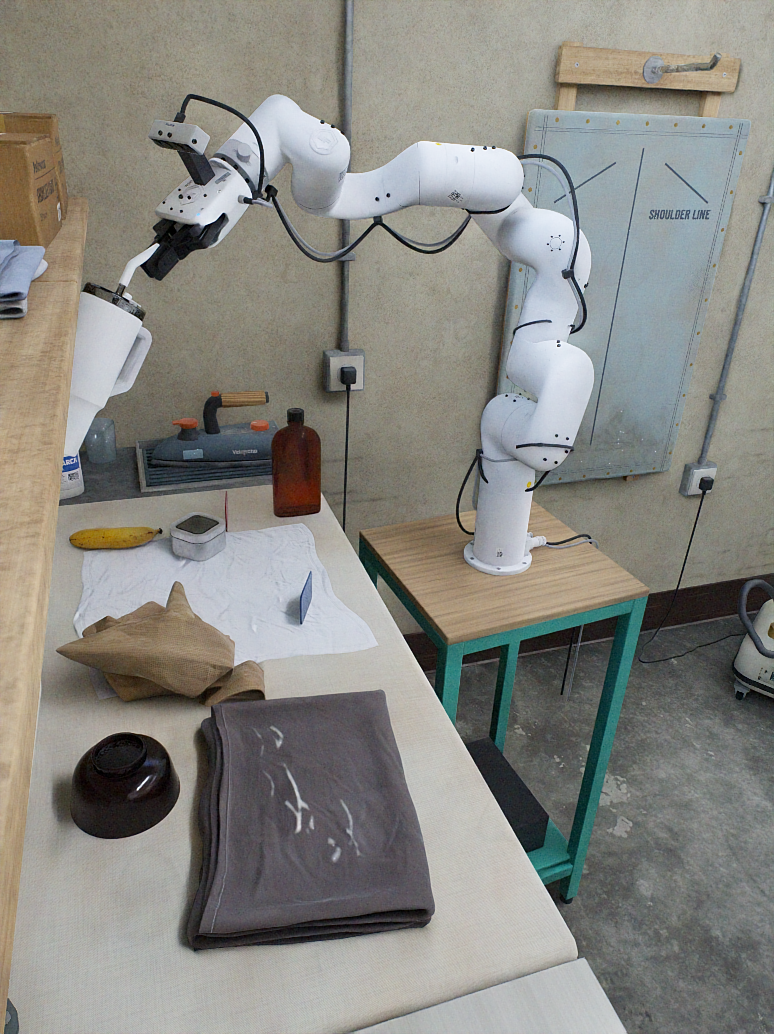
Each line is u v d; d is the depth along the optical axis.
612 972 1.612
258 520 1.473
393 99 1.650
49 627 1.149
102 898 0.762
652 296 2.014
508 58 1.685
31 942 0.720
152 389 1.772
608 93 1.789
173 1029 0.657
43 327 0.615
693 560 2.612
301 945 0.727
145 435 1.817
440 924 0.751
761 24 1.829
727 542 2.624
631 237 1.916
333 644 1.137
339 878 0.759
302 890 0.745
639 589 1.349
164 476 1.633
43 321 0.631
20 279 0.649
